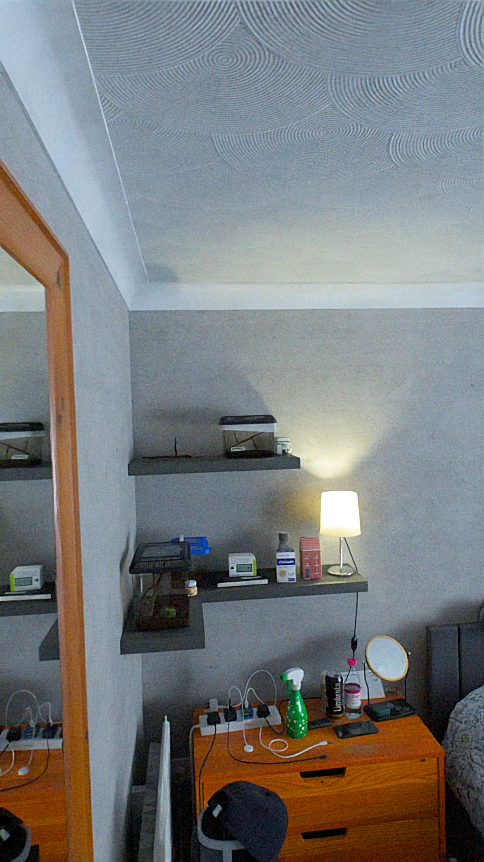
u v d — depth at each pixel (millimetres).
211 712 1950
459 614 2223
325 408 2134
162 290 2011
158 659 2090
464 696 2140
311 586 1908
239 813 1213
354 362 2142
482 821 1753
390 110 880
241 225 1396
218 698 2121
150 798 1554
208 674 2114
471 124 931
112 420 1486
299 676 1888
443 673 2127
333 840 1753
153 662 2088
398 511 2181
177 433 2072
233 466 1864
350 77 789
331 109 872
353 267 1840
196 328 2069
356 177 1129
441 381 2185
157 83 790
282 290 2063
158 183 1129
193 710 2072
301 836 1740
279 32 691
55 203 879
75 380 994
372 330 2146
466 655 2136
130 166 1049
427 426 2184
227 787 1282
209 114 875
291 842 1737
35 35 652
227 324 2081
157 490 2070
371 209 1312
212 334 2076
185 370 2069
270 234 1474
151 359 2053
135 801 1630
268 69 765
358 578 1960
